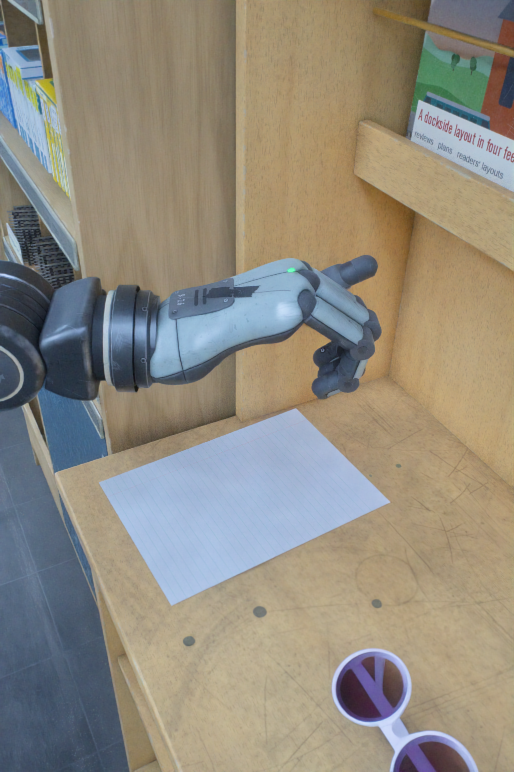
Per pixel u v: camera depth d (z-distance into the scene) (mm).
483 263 716
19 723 1349
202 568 678
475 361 767
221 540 705
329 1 611
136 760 1174
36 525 1735
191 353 414
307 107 658
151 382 438
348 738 553
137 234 691
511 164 584
